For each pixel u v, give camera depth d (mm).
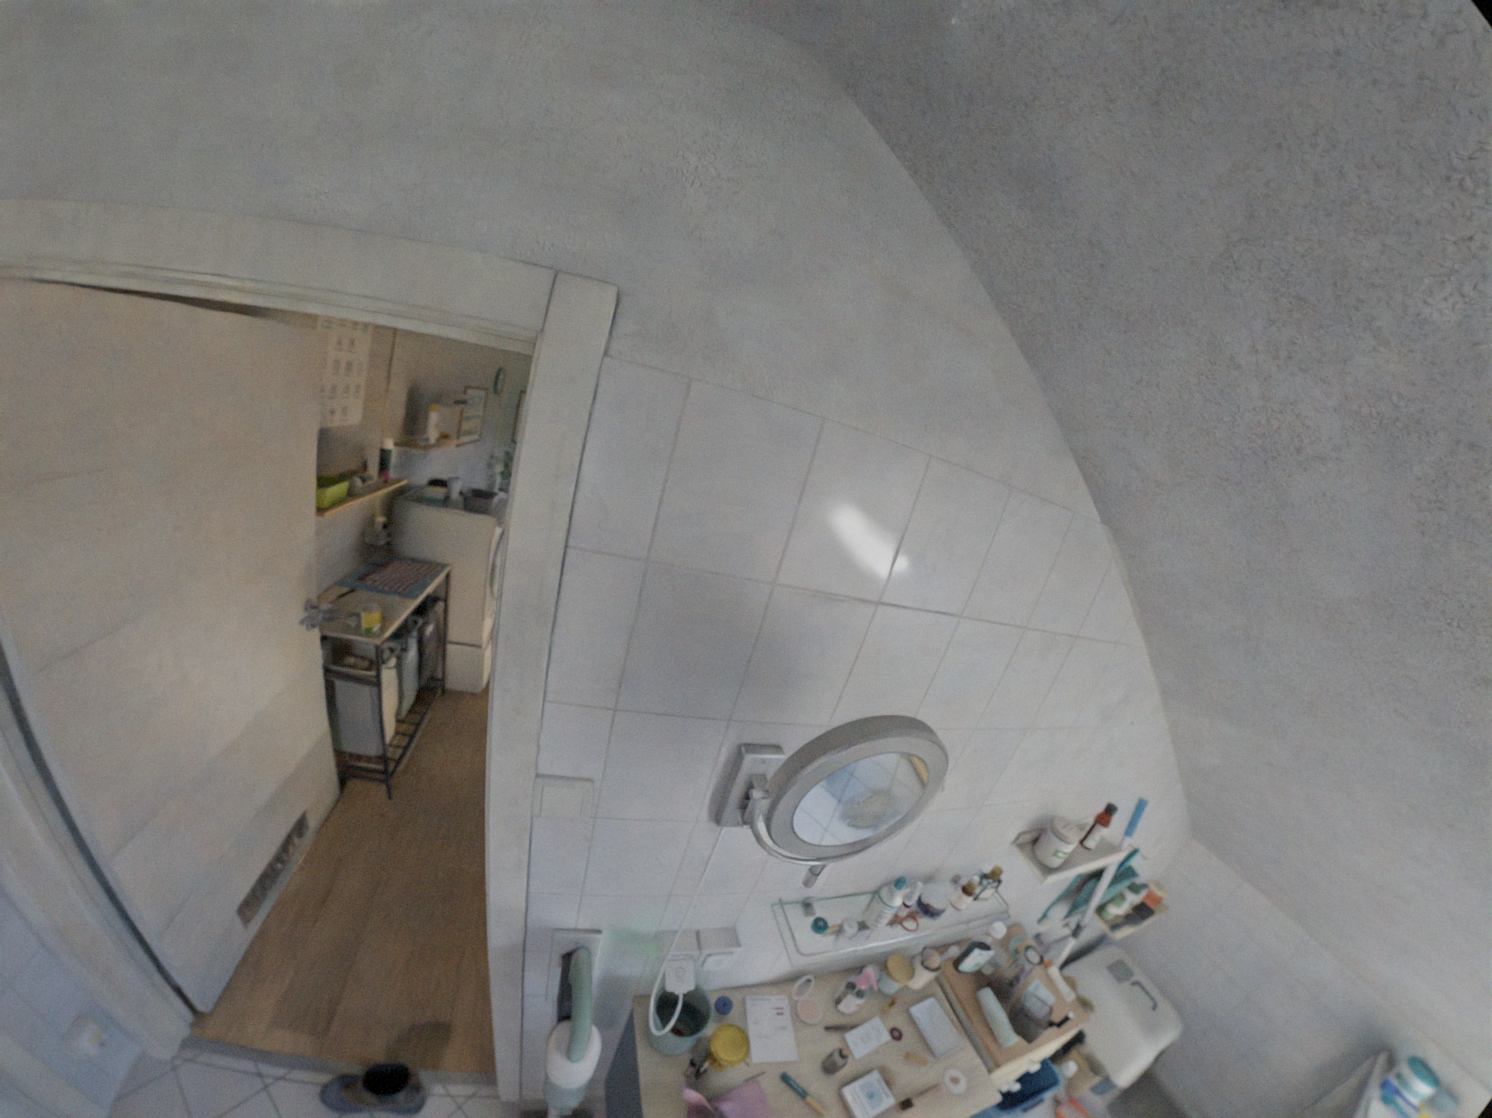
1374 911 541
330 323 1395
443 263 344
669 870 681
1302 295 208
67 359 447
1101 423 495
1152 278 303
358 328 1589
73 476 505
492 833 563
